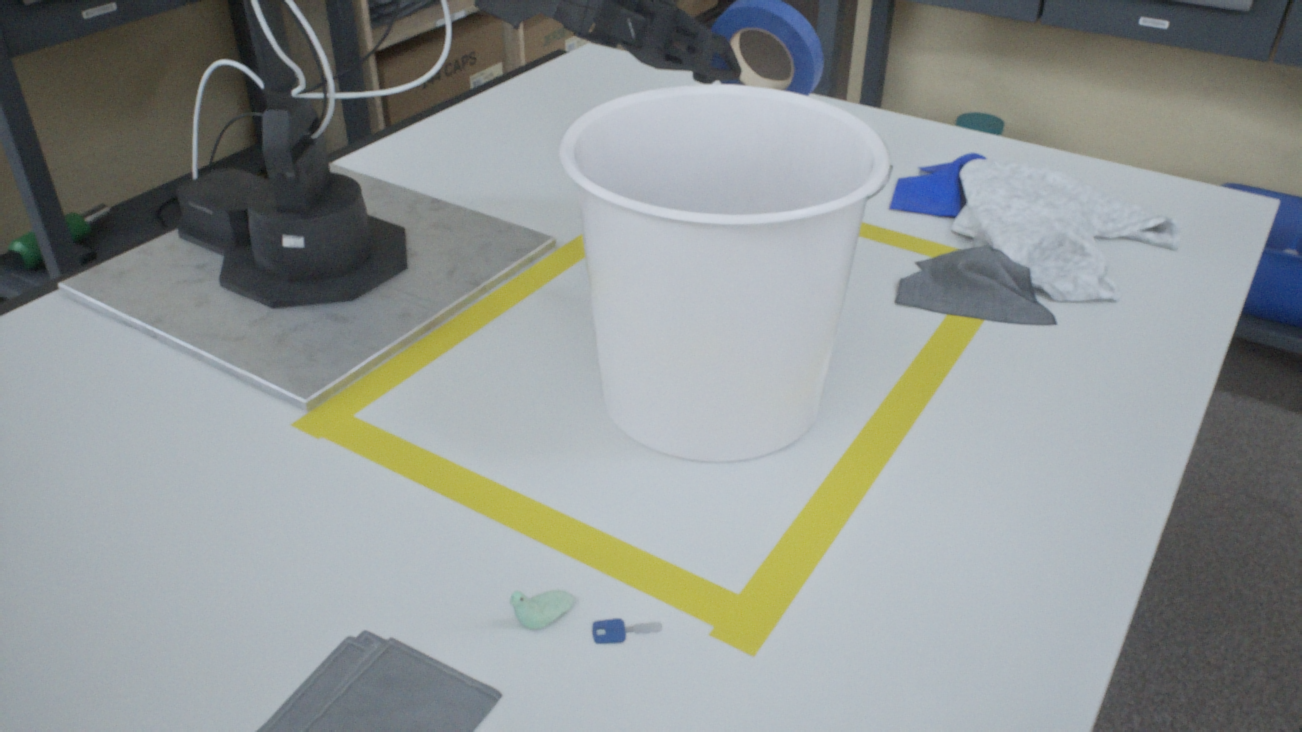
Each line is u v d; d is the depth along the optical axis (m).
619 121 0.988
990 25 2.537
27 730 0.730
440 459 0.968
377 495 0.929
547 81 1.759
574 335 1.138
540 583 0.846
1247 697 1.654
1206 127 2.398
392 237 1.266
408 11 2.792
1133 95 2.446
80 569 0.853
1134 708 1.635
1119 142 2.512
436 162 1.494
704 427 0.942
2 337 1.124
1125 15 2.005
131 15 2.038
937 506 0.924
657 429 0.961
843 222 0.855
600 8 1.095
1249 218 1.379
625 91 1.726
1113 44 2.416
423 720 0.735
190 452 0.973
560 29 3.314
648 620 0.816
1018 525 0.906
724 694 0.761
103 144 2.540
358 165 1.484
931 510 0.920
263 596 0.832
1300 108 2.283
